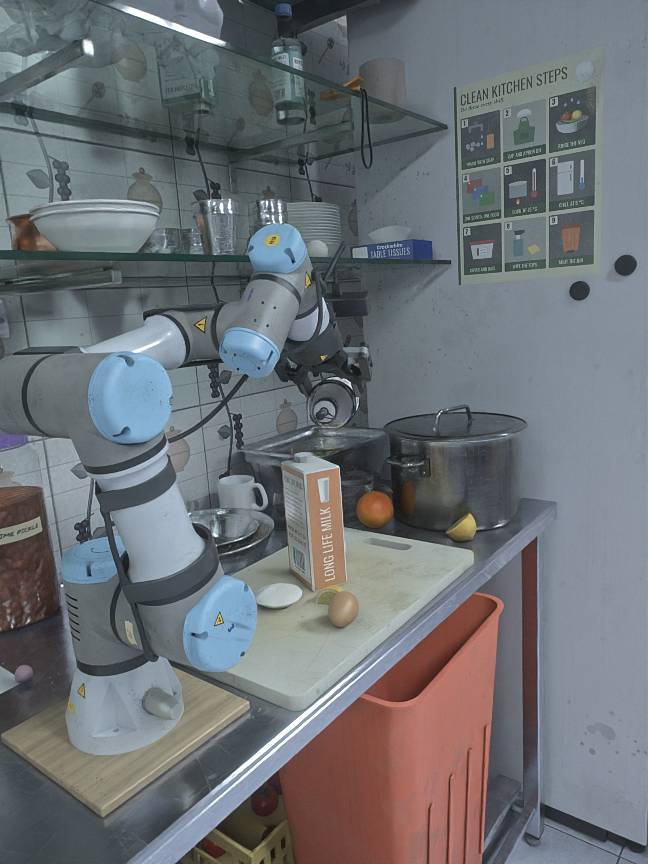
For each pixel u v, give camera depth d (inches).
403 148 59.97
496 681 65.27
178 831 23.75
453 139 56.94
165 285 54.80
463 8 54.21
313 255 48.89
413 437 50.01
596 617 57.64
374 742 39.60
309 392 37.33
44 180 45.83
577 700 60.33
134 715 26.97
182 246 45.41
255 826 59.19
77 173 47.77
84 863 22.09
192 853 56.71
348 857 43.92
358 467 60.13
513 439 50.16
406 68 58.27
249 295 27.25
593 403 54.15
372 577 41.42
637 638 55.80
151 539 22.55
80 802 24.89
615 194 50.05
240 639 25.01
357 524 53.77
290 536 41.75
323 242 52.67
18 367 22.08
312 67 67.84
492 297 57.63
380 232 58.56
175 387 56.37
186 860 55.45
